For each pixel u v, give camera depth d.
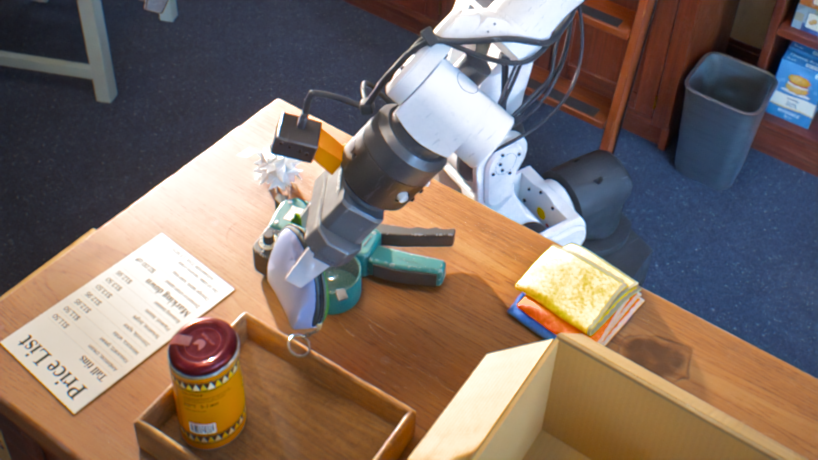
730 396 1.126
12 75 2.617
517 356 0.987
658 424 0.949
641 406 0.950
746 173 2.622
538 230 1.924
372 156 0.931
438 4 2.822
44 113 2.509
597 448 1.021
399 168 0.925
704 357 1.167
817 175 2.641
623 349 1.163
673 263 2.324
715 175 2.523
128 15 2.897
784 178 2.623
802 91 2.575
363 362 1.108
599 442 1.014
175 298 1.151
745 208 2.509
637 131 2.695
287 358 1.086
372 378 1.092
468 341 1.148
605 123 2.288
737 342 1.191
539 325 1.166
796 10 2.468
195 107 2.593
